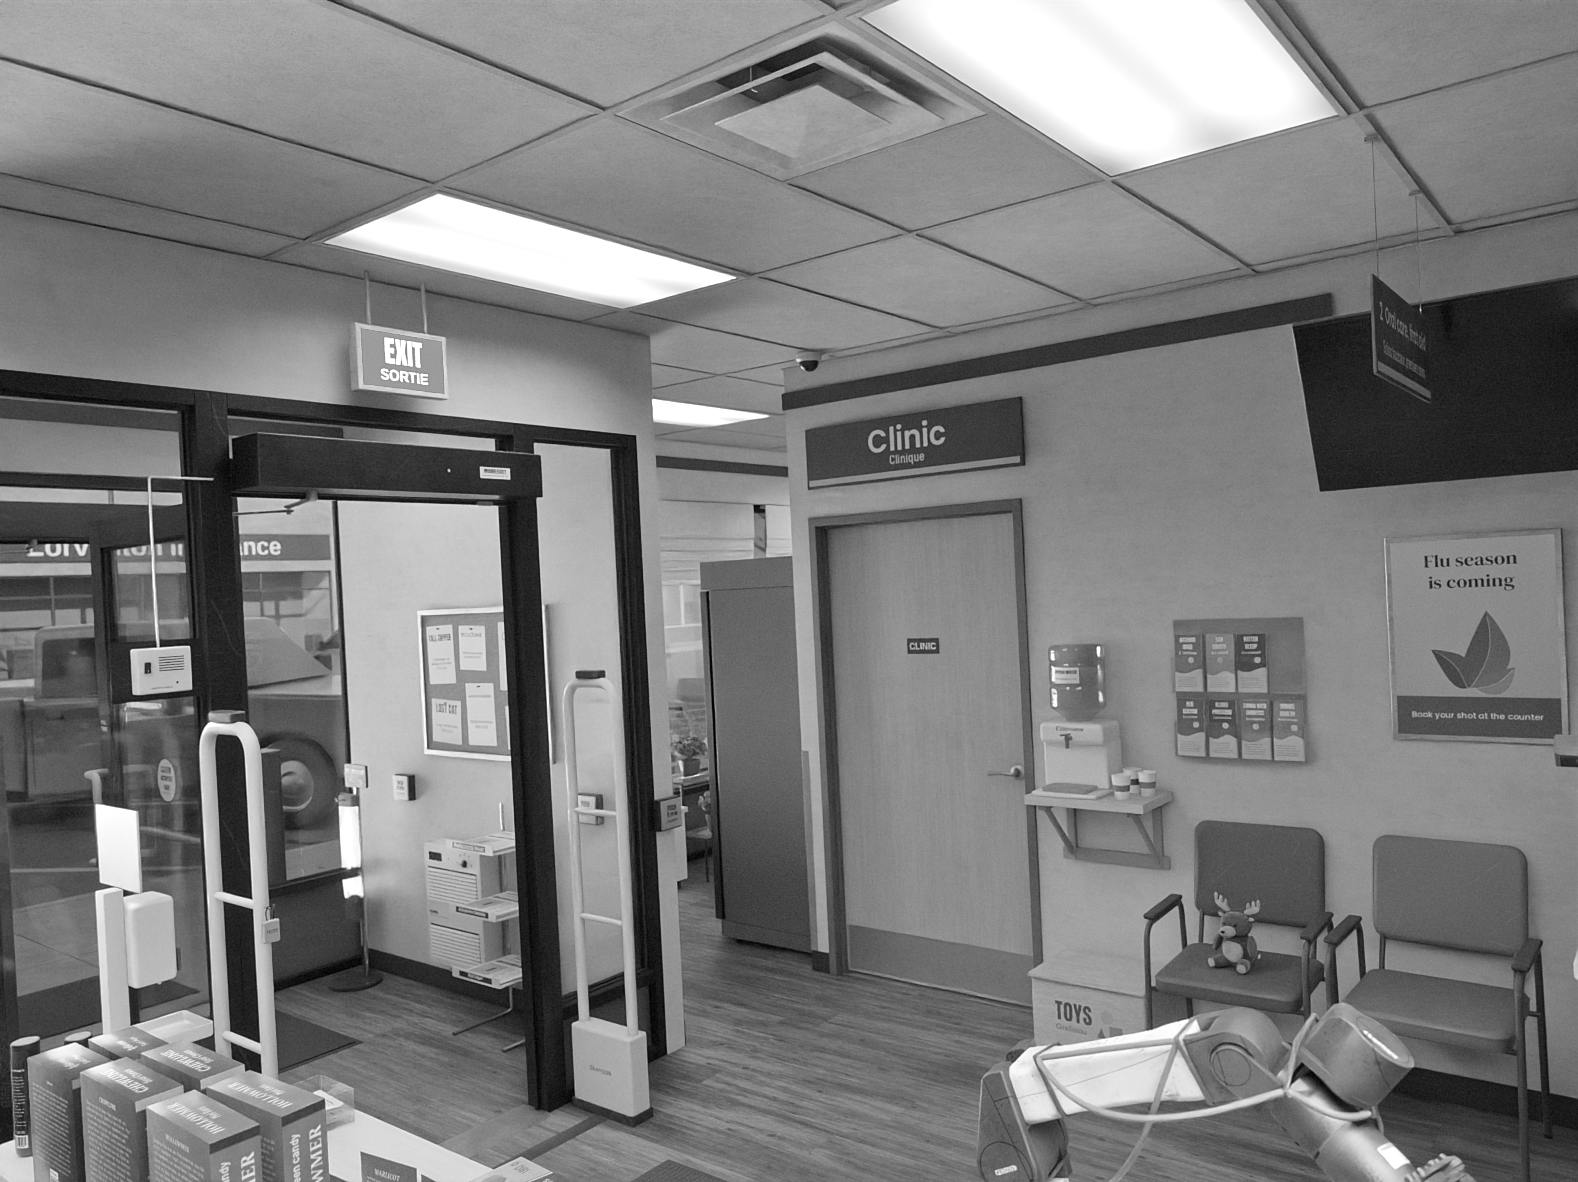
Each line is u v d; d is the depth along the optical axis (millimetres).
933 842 5115
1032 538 4689
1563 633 3578
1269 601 4128
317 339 3489
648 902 4530
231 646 3256
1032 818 4724
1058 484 4610
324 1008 5282
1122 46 2274
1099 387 4489
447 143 2603
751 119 2476
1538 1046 3672
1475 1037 3273
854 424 5173
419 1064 4581
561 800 4897
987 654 4913
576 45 2171
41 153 2546
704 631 6000
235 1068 1703
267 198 2890
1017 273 3947
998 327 4740
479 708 5197
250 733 2983
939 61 2301
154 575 3090
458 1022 5021
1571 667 3580
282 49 2133
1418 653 3828
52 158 2577
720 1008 5036
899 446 5030
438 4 1999
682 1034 4629
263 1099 1585
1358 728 3963
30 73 2164
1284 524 4086
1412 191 3255
